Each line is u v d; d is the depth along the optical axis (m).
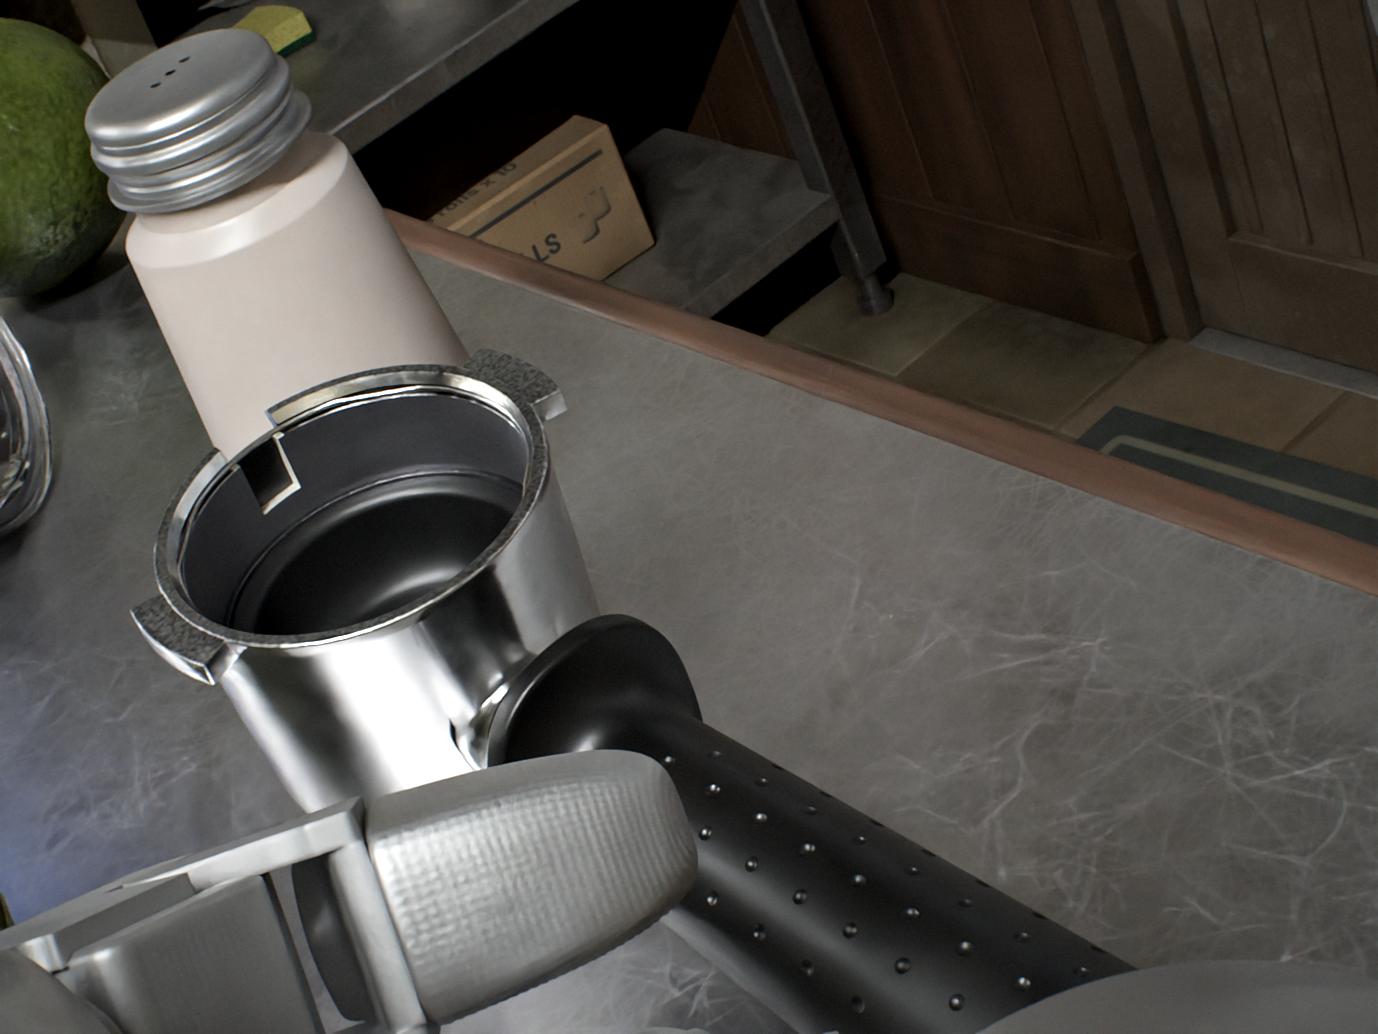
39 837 0.469
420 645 0.363
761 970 0.328
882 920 0.316
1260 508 0.422
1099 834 0.373
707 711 0.429
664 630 0.452
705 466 0.490
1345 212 1.896
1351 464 1.909
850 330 2.320
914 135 2.230
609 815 0.254
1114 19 1.947
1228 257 2.026
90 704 0.500
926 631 0.425
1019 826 0.380
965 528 0.444
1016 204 2.174
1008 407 2.130
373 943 0.251
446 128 2.326
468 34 1.971
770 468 0.481
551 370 0.542
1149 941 0.352
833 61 2.257
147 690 0.497
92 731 0.492
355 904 0.251
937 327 2.272
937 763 0.398
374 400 0.406
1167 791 0.375
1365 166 1.852
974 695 0.408
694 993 0.376
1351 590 0.396
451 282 0.592
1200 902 0.355
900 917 0.315
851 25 2.199
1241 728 0.380
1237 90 1.909
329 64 2.026
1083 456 0.451
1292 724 0.377
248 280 0.447
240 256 0.445
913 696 0.413
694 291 2.188
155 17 2.270
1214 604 0.404
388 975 0.251
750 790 0.340
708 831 0.338
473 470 0.412
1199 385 2.058
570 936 0.253
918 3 2.103
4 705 0.511
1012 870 0.373
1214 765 0.376
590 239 2.237
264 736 0.386
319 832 0.251
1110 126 2.011
